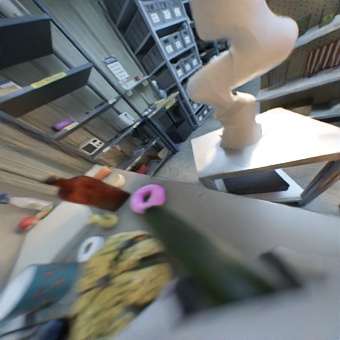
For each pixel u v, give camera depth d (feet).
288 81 3.174
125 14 4.057
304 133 1.267
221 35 0.744
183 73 5.542
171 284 0.230
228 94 1.071
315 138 1.167
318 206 2.164
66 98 3.942
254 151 1.434
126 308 0.350
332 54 2.524
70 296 0.728
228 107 1.166
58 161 3.996
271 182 2.214
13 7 2.429
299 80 2.942
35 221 1.917
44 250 1.128
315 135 1.189
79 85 3.785
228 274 0.178
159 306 0.184
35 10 3.208
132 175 1.536
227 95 1.074
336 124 3.086
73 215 1.366
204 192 0.777
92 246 0.873
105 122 4.904
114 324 0.323
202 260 0.203
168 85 5.799
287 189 2.179
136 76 5.115
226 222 0.583
